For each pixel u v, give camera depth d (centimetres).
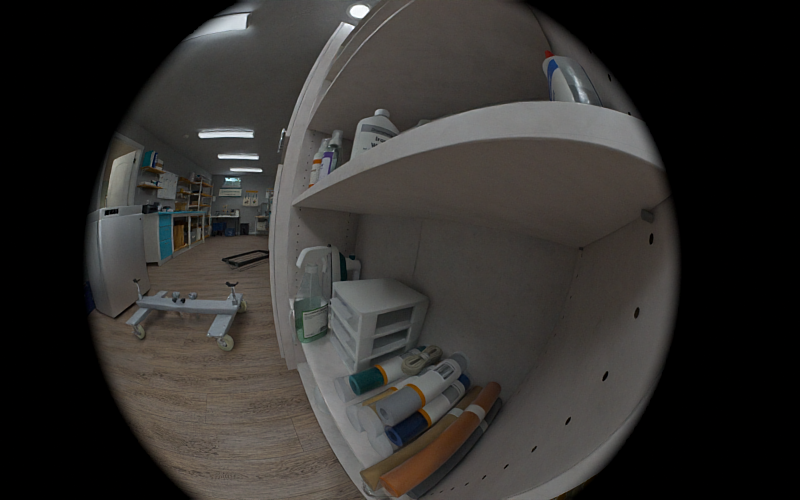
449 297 39.1
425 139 6.6
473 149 5.2
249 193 501.6
